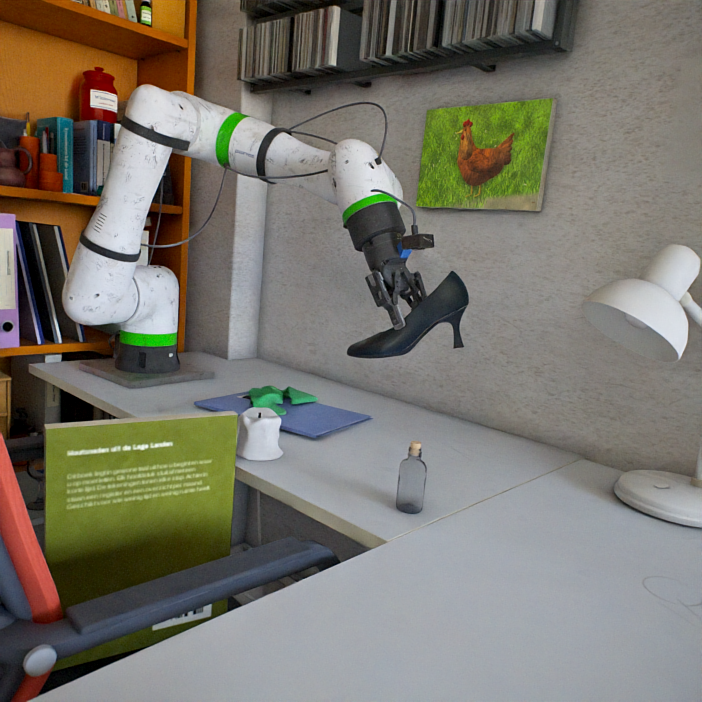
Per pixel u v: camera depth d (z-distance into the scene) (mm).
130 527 881
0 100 1723
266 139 1351
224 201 1845
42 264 1618
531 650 629
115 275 1355
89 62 1866
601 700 568
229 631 616
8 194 1524
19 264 1589
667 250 936
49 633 595
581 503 1016
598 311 1014
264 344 1932
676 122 1119
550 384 1309
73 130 1809
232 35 1766
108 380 1520
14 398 1839
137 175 1288
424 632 641
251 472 1021
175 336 1599
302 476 1023
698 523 955
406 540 835
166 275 1559
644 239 1166
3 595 609
